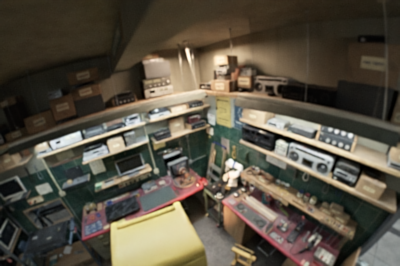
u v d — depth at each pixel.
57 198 1.841
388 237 1.358
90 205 2.017
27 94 1.297
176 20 0.423
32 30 0.476
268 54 1.433
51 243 1.383
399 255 1.041
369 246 0.820
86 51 1.239
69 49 1.000
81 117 1.563
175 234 1.244
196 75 2.600
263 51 1.469
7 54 0.554
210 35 1.576
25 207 1.536
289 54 1.240
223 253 2.068
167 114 2.252
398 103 0.489
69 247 1.860
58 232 1.543
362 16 0.581
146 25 0.423
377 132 0.513
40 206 1.678
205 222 2.685
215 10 0.365
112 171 2.284
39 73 1.319
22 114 1.226
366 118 0.569
